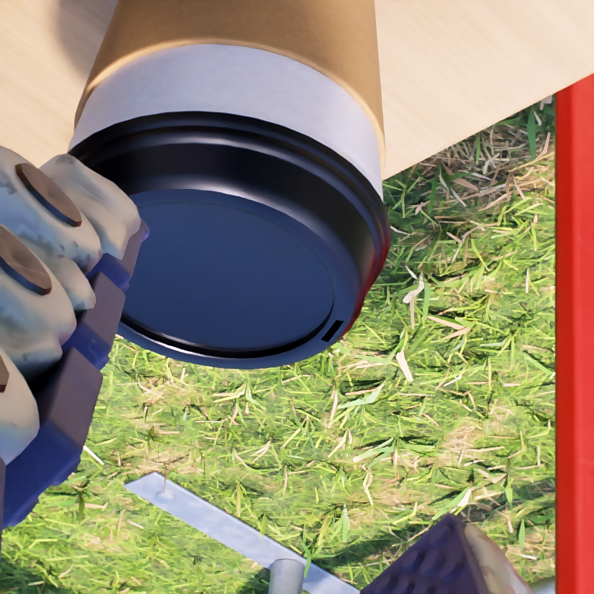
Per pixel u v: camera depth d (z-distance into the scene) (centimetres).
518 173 135.8
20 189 14.8
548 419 164.4
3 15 42.1
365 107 33.0
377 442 170.4
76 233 15.2
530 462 171.0
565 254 70.5
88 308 14.1
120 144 30.7
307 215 30.5
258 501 182.1
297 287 32.3
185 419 167.4
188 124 30.4
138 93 31.5
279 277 32.1
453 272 146.9
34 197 15.0
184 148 30.3
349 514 182.7
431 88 42.9
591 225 72.0
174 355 34.3
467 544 18.7
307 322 33.1
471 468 172.9
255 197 30.2
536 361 156.7
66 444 11.4
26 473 11.4
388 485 177.1
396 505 180.3
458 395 162.3
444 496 177.9
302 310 32.8
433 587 18.4
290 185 30.4
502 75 42.3
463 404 161.7
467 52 41.8
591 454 65.0
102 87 32.7
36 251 14.6
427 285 147.2
